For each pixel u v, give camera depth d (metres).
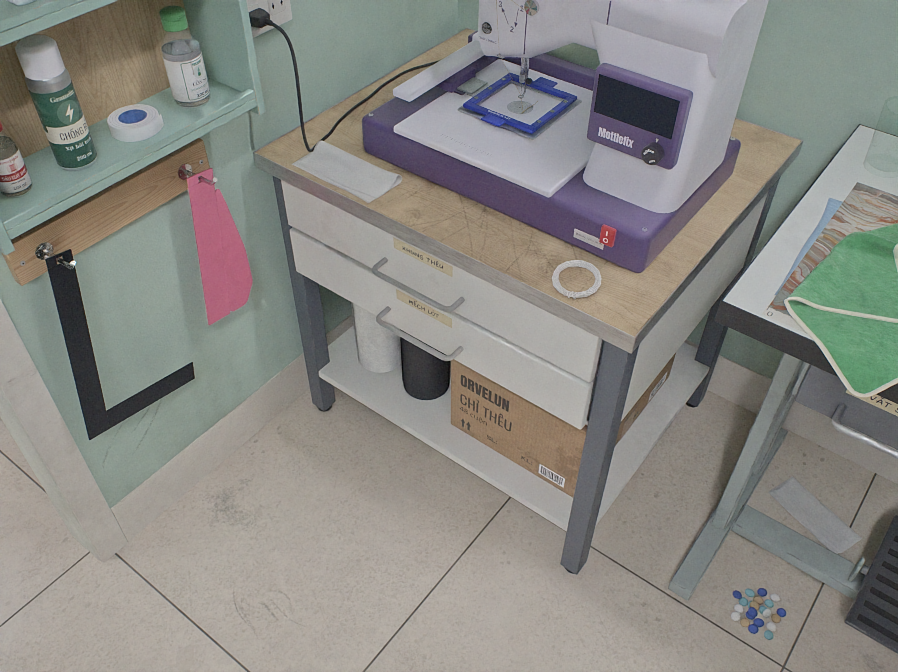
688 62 1.042
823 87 1.387
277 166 1.390
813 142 1.452
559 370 1.248
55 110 1.024
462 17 1.778
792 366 1.286
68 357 1.334
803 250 1.129
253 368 1.748
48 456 1.388
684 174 1.134
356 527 1.685
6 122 1.070
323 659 1.490
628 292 1.157
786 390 1.322
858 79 1.345
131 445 1.547
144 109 1.163
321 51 1.494
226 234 1.417
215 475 1.777
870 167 1.275
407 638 1.518
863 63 1.327
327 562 1.629
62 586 1.591
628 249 1.160
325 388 1.847
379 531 1.679
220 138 1.390
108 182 1.083
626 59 1.088
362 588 1.589
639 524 1.692
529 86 1.389
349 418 1.890
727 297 1.061
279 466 1.794
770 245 1.137
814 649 1.504
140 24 1.165
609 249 1.182
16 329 1.231
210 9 1.173
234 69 1.220
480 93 1.360
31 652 1.498
